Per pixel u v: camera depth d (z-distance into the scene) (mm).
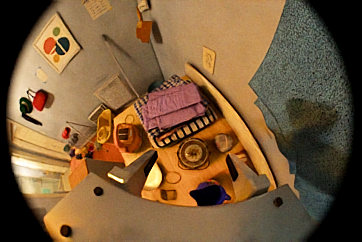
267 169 232
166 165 384
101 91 1026
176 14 253
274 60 57
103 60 724
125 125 395
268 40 86
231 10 96
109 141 1082
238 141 381
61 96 521
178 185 346
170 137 382
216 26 179
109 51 688
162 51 788
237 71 246
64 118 731
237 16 100
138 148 389
